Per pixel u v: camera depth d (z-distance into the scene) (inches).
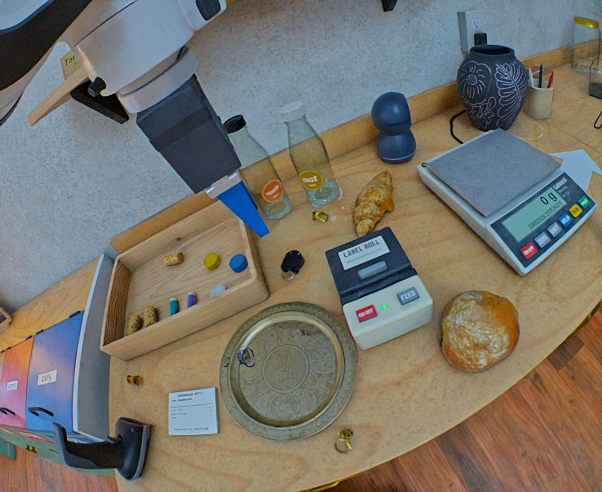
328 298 15.91
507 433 27.76
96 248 22.72
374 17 21.05
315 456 9.52
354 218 18.61
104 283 20.84
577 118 21.43
